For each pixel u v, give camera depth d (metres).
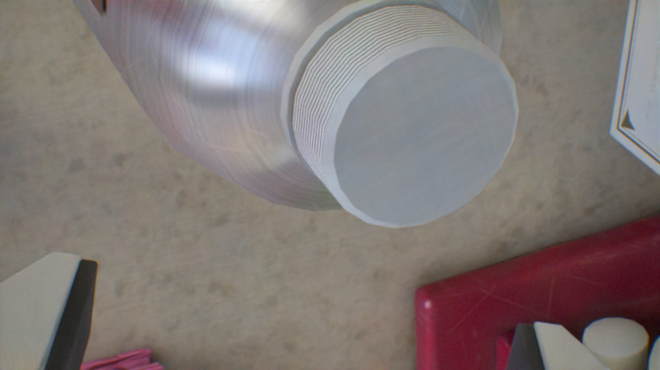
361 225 0.470
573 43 0.468
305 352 0.486
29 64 0.399
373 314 0.490
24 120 0.406
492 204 0.487
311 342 0.485
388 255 0.480
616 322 0.498
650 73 0.463
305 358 0.488
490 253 0.497
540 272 0.489
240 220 0.451
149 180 0.431
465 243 0.491
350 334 0.490
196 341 0.467
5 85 0.399
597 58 0.475
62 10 0.395
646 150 0.472
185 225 0.444
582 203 0.503
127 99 0.416
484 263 0.498
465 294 0.481
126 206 0.433
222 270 0.457
